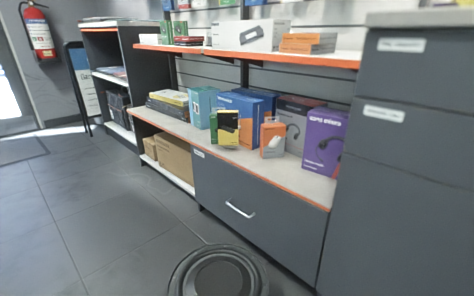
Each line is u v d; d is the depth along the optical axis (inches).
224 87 55.86
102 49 81.47
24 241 44.95
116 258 41.46
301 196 29.66
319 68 38.74
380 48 19.26
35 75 90.56
